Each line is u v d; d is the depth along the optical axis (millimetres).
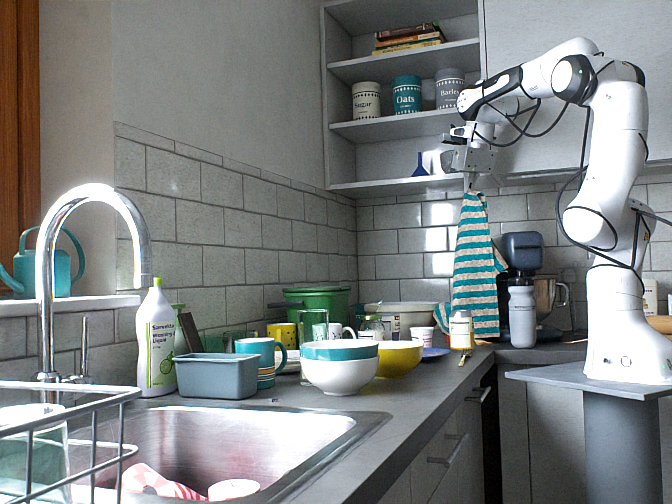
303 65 2077
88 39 1215
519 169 1947
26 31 1231
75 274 1211
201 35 1493
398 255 2421
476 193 1812
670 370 1182
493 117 1702
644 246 1292
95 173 1199
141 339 1128
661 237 2075
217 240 1505
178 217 1359
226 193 1556
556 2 1918
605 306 1272
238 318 1582
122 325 1174
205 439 997
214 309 1479
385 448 743
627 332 1237
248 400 1072
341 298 1710
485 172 1855
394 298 2423
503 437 1702
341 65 2200
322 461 687
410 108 2179
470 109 1674
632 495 1223
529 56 1945
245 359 1068
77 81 1223
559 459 1646
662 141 1796
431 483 1078
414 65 2219
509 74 1543
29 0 1241
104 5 1202
